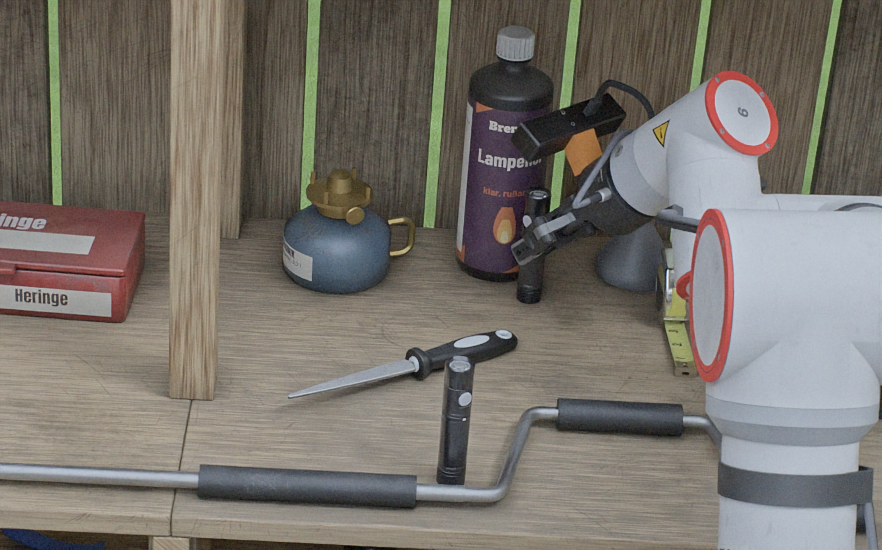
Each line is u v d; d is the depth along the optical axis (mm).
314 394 1930
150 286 2081
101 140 2202
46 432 1851
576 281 2143
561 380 1977
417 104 2181
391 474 1782
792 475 1402
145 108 2185
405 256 2166
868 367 1405
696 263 1473
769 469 1408
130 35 2146
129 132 2198
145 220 2199
